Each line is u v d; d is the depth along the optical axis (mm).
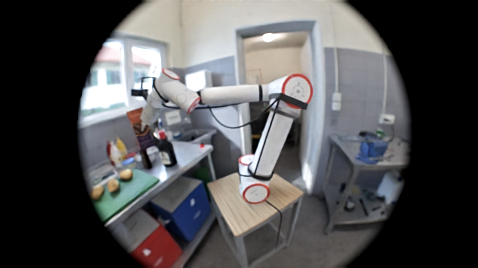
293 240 925
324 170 1290
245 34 1247
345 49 851
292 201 606
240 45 1298
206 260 785
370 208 795
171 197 821
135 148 935
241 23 1080
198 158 839
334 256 664
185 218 786
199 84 1316
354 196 1008
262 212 553
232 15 1070
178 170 666
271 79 3172
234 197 665
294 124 3353
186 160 779
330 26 826
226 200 645
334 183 1292
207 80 1308
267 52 2964
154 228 548
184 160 780
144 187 487
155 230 537
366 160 602
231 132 1526
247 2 971
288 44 2532
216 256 829
